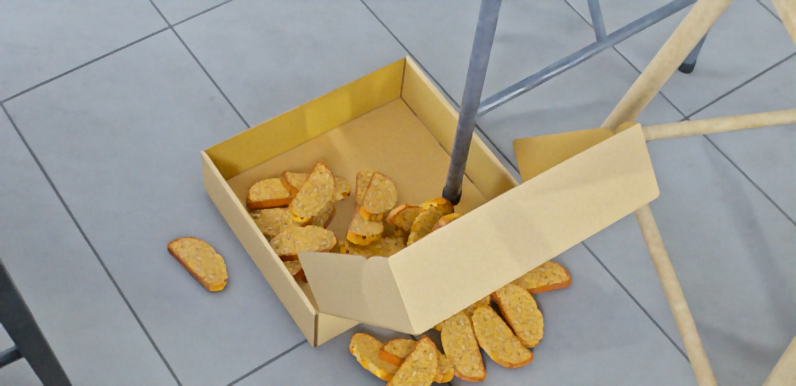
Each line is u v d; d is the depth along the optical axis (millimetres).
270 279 1556
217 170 1562
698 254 1652
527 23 1894
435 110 1698
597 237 1658
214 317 1540
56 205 1626
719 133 1787
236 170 1667
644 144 1269
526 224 1210
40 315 1523
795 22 1153
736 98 1832
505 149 1739
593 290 1605
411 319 1161
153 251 1593
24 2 1847
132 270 1573
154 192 1650
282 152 1704
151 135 1709
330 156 1707
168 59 1797
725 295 1615
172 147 1699
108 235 1603
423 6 1900
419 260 1155
